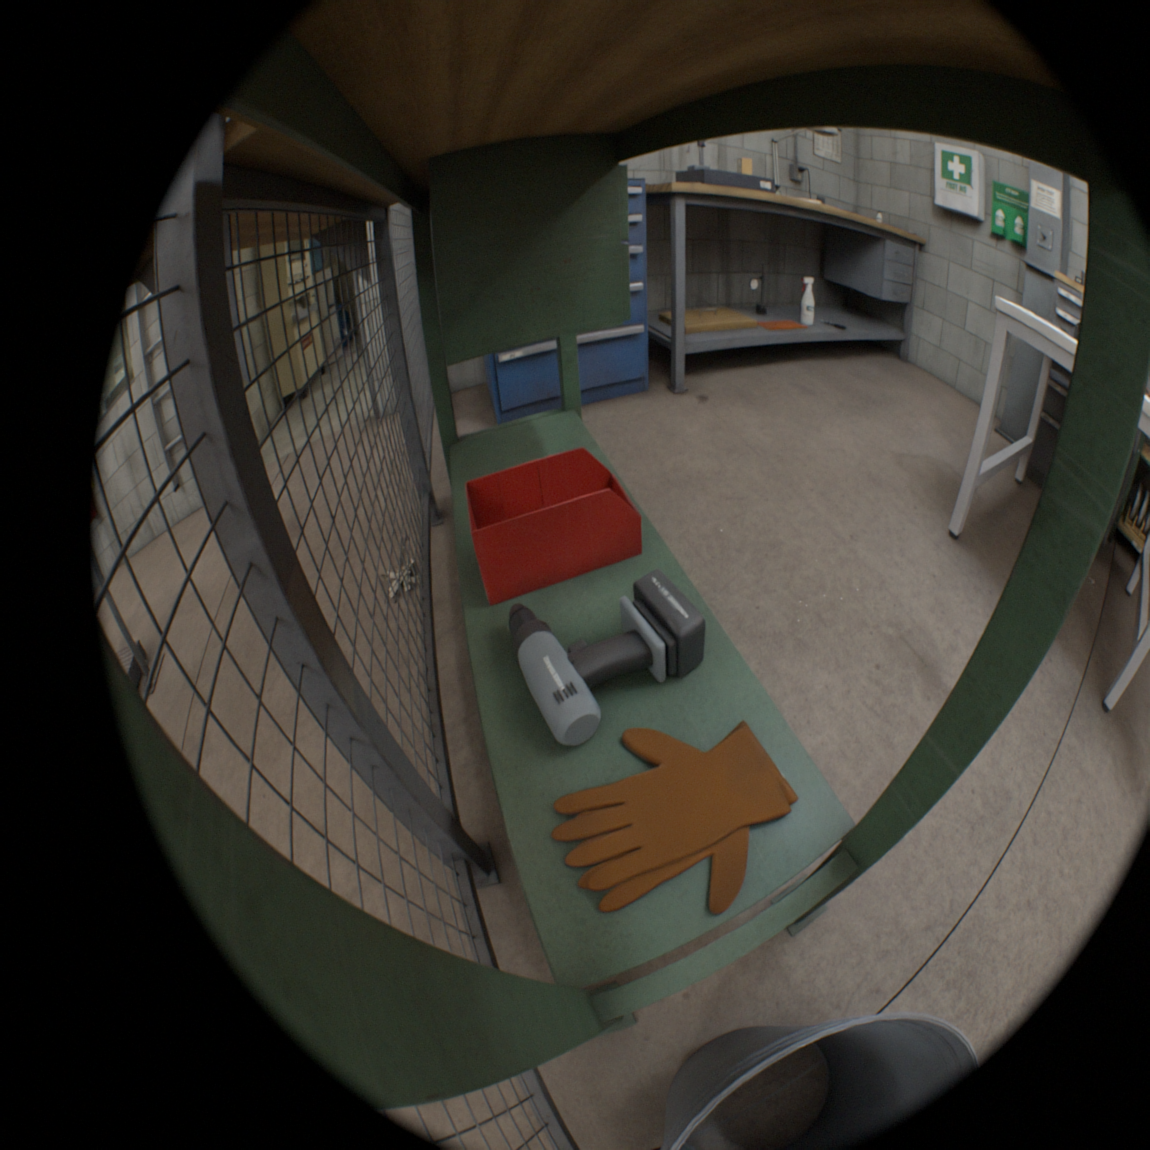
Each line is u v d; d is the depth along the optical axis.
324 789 0.244
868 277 2.466
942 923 0.444
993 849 0.512
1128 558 1.068
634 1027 0.409
